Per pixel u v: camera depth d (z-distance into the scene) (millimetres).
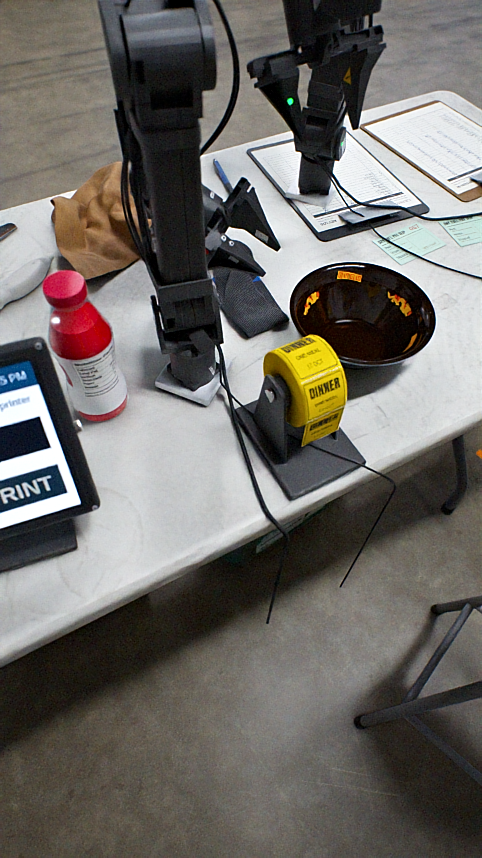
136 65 472
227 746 1145
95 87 2761
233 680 1217
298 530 1421
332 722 1172
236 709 1184
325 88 820
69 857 1039
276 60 563
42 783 1104
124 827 1066
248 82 2812
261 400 644
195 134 481
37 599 578
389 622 1292
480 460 1548
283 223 948
